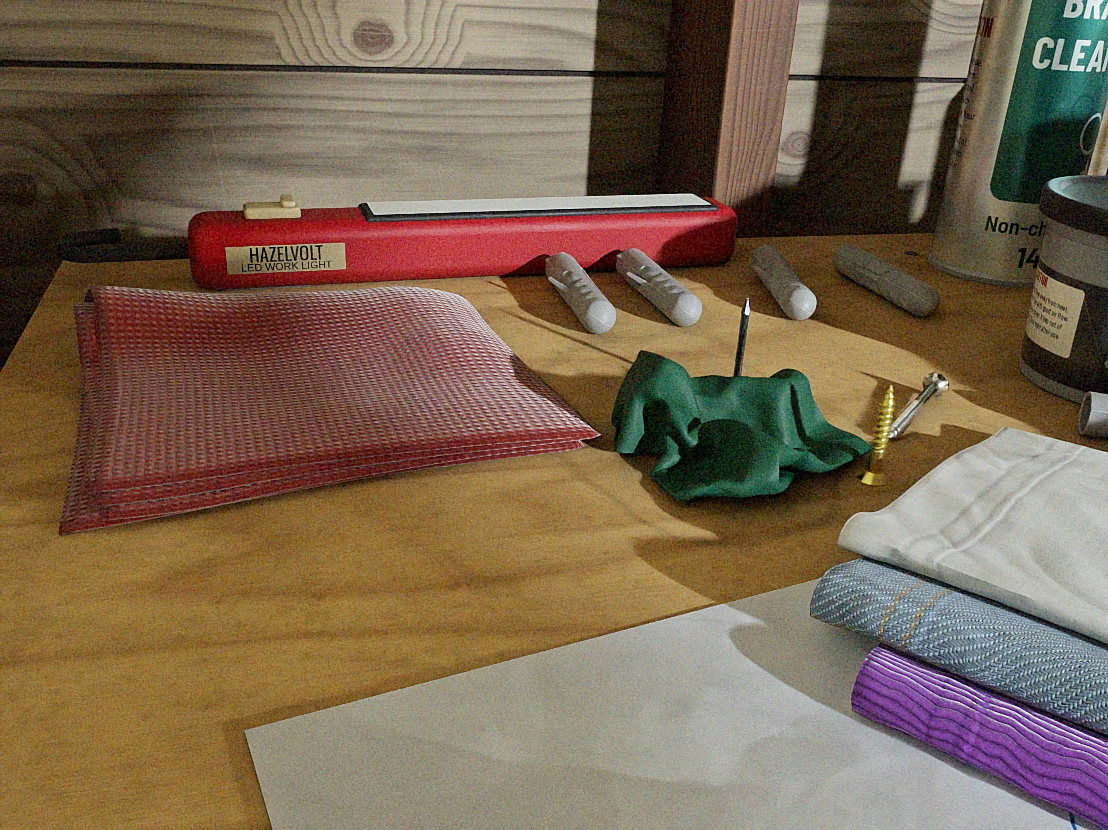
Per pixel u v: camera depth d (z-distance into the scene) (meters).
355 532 0.274
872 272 0.485
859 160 0.680
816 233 0.695
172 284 0.451
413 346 0.373
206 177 0.578
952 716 0.205
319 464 0.295
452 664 0.227
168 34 0.543
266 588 0.249
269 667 0.223
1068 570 0.243
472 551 0.269
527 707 0.214
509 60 0.594
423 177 0.610
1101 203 0.363
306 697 0.215
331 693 0.217
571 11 0.591
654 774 0.199
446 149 0.606
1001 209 0.497
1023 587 0.226
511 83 0.600
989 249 0.506
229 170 0.580
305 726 0.206
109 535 0.267
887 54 0.653
